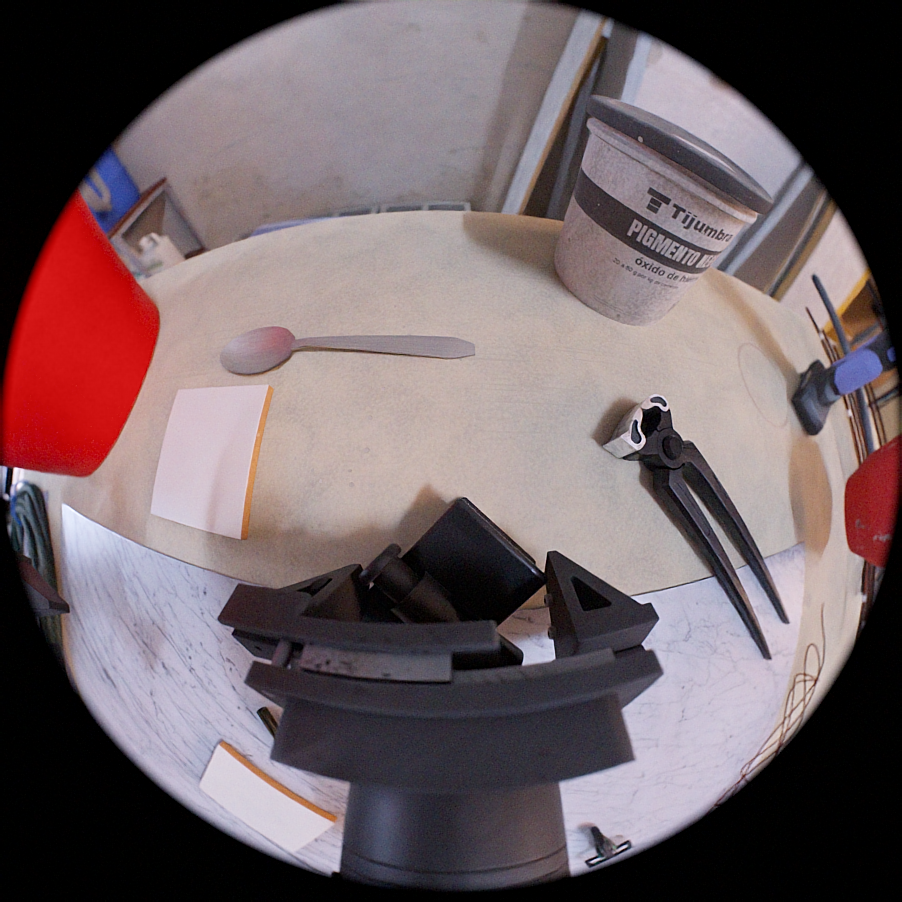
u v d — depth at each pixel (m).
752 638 0.116
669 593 0.134
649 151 0.076
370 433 0.165
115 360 0.137
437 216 0.228
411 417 0.168
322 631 0.064
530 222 0.227
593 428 0.166
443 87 0.520
